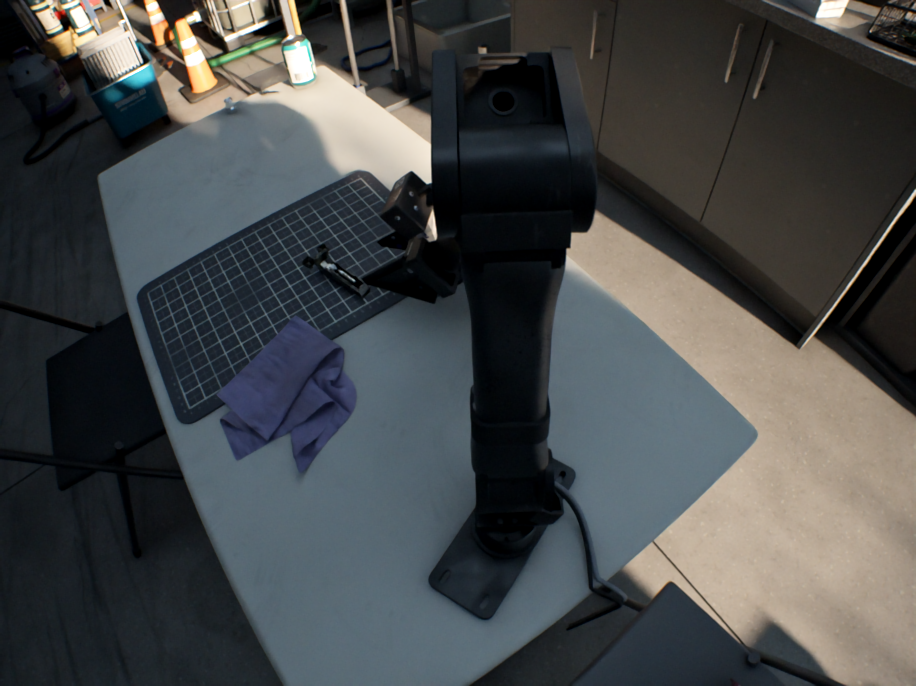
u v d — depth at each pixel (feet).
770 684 2.066
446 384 2.085
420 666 1.502
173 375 2.183
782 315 5.045
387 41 9.027
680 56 4.218
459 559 1.665
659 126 4.949
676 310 5.192
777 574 3.633
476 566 1.648
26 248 6.722
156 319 2.379
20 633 3.606
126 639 3.619
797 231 4.167
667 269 5.510
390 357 2.175
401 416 2.018
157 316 2.390
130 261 2.657
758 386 4.625
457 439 1.949
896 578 3.436
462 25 9.139
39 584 3.868
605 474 1.829
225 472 1.921
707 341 4.954
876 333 4.470
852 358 4.697
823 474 4.057
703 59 4.028
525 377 1.127
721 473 1.803
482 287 0.976
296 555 1.730
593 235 5.857
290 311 2.340
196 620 3.740
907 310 4.018
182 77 9.404
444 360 2.150
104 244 6.498
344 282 2.347
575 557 1.671
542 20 5.412
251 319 2.330
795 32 3.060
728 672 2.136
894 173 3.073
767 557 3.726
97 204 7.094
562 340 2.167
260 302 2.385
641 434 1.905
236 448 1.974
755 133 4.017
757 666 2.128
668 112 4.742
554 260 0.935
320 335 2.207
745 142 4.164
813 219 3.948
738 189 4.526
